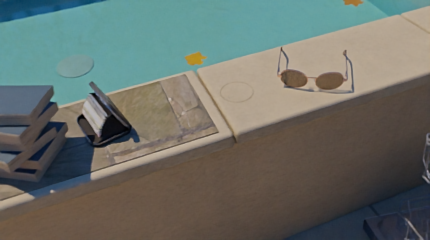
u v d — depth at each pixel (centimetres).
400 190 127.1
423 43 98.1
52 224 80.1
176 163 77.9
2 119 66.3
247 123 80.8
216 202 95.5
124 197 82.9
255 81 91.0
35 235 80.3
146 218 89.7
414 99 99.1
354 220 122.5
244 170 91.9
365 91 86.1
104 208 82.8
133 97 89.0
